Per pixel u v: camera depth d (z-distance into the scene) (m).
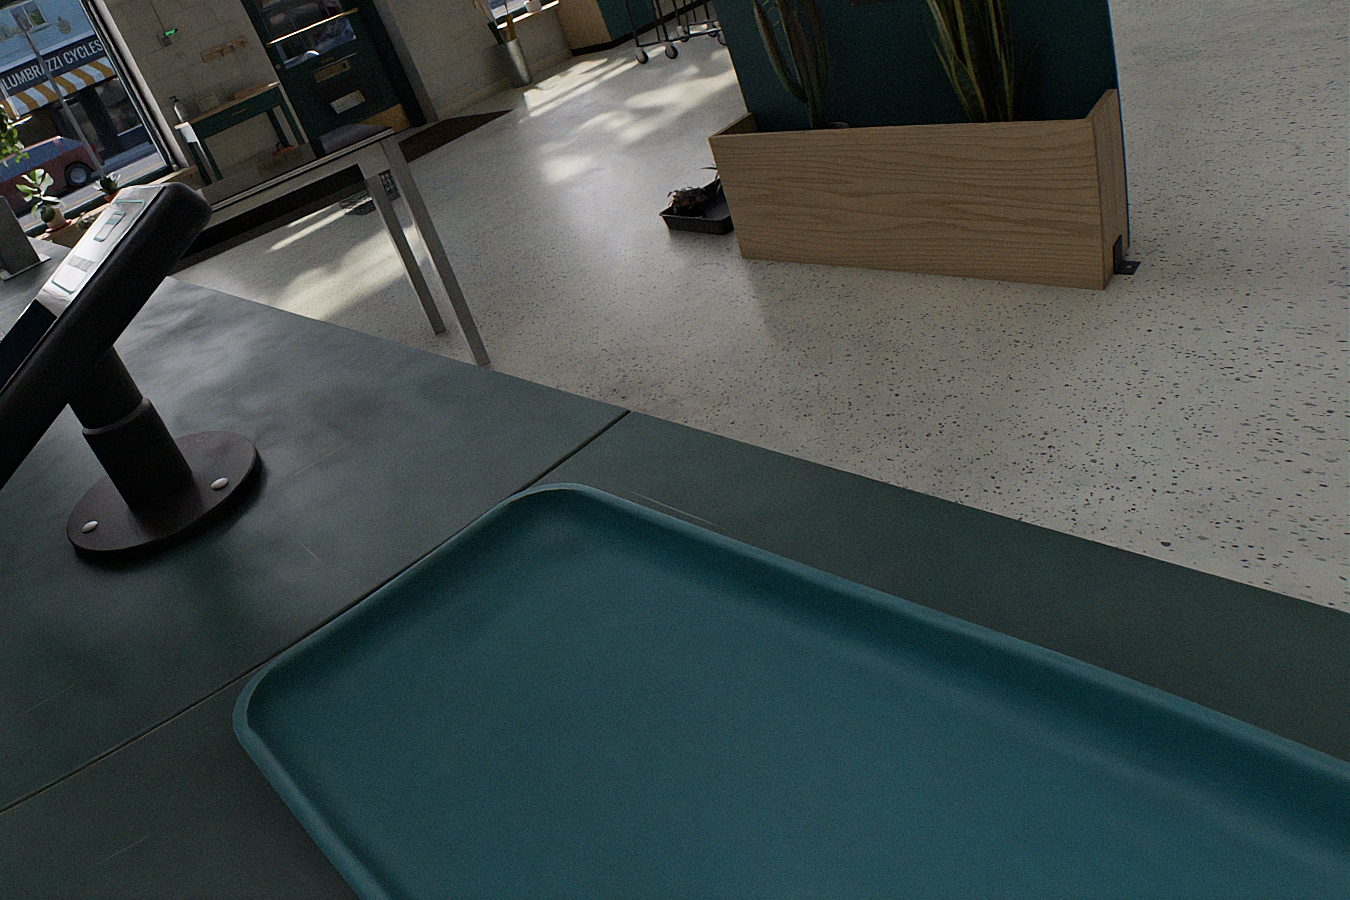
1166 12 2.176
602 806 0.142
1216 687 0.102
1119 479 0.883
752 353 1.708
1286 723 0.096
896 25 1.570
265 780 0.193
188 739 0.218
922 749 0.115
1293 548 0.703
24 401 0.303
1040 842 0.092
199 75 5.704
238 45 5.761
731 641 0.166
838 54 1.749
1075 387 1.080
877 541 0.173
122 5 5.455
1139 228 1.316
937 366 1.342
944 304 1.495
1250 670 0.102
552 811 0.146
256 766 0.199
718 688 0.156
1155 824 0.089
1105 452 0.936
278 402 0.421
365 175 2.085
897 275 1.686
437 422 0.334
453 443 0.313
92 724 0.240
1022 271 1.390
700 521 0.213
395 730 0.187
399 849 0.153
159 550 0.326
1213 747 0.088
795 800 0.121
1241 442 0.829
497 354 2.273
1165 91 1.726
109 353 0.345
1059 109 1.305
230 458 0.367
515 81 6.419
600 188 3.239
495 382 0.344
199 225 0.320
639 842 0.130
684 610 0.181
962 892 0.091
